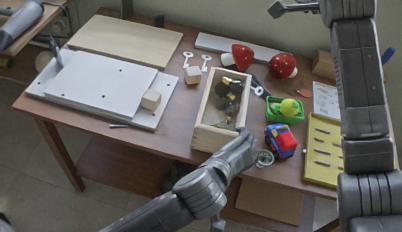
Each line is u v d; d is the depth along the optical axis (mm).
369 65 374
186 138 833
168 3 1122
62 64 890
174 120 866
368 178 369
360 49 376
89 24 1072
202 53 1065
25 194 1368
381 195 345
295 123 918
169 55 1013
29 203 1344
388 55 946
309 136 870
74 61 920
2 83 1778
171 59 1025
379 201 343
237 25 1129
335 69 422
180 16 1159
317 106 976
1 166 1436
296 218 1265
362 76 377
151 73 927
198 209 465
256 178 786
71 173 1233
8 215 1288
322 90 1029
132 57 985
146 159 1370
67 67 900
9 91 1746
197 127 731
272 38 1136
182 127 854
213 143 772
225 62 1005
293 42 1125
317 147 867
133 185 1282
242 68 990
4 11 933
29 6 918
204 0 1075
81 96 837
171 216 460
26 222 1285
